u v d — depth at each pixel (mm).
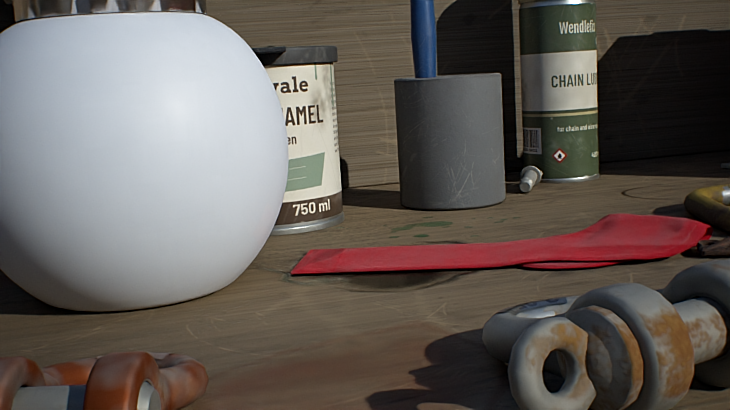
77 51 383
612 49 868
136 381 239
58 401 243
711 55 899
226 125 400
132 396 235
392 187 802
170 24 404
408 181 668
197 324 392
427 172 653
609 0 861
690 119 902
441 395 290
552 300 333
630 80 878
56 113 376
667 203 629
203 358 344
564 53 745
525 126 778
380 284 442
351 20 793
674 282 289
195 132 389
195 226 397
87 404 233
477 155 649
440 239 549
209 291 435
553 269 454
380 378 310
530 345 243
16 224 389
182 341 368
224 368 331
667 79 889
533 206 651
